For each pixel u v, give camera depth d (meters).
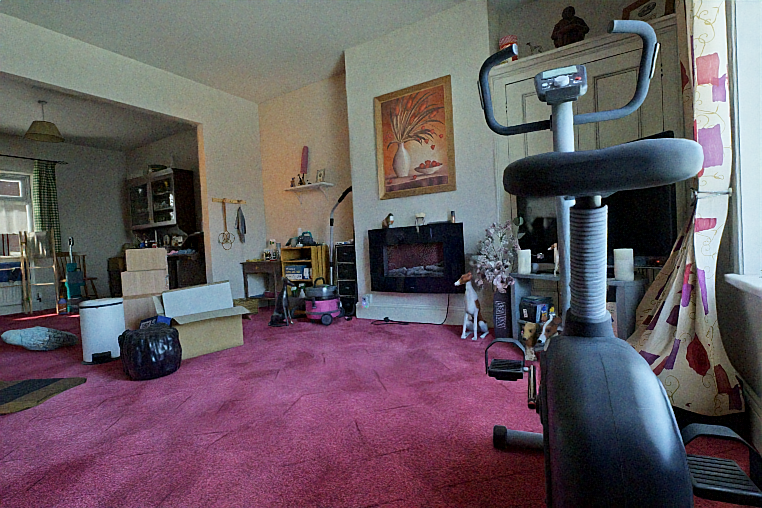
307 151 4.449
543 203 2.404
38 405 1.908
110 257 6.556
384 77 3.451
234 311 2.775
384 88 3.457
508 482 1.108
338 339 2.929
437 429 1.443
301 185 4.313
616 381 0.580
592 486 0.507
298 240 4.283
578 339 0.741
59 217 5.974
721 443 1.248
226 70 3.946
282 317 3.658
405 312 3.436
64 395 2.030
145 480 1.217
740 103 1.305
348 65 3.659
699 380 1.278
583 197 0.697
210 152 4.290
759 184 1.289
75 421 1.693
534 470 1.158
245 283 4.550
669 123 2.361
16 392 2.049
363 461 1.257
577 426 0.550
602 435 0.526
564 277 1.164
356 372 2.143
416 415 1.570
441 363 2.220
